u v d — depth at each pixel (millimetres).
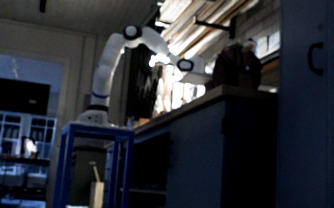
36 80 9937
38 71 9110
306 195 1343
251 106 1632
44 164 7740
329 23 1347
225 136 1583
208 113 1751
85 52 6565
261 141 1618
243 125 1608
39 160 7659
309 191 1331
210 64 3440
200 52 3751
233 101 1613
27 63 8564
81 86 6458
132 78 6419
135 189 2889
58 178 2700
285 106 1524
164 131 2388
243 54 1969
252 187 1575
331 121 1277
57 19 6145
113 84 6606
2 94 6402
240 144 1591
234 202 1545
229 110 1606
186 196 1866
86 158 5221
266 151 1617
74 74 6458
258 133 1621
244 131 1605
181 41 3527
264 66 2526
